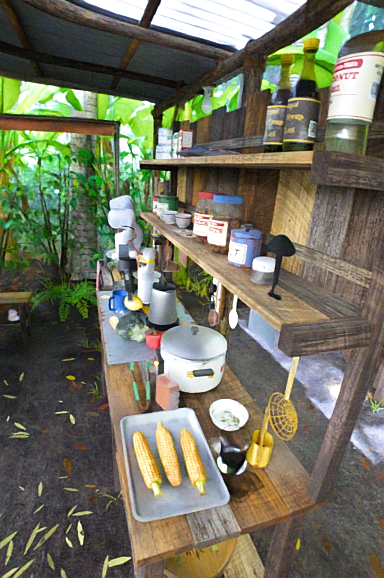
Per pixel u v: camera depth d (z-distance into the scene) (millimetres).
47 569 1268
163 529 709
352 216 701
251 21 1247
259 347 3093
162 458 867
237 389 1222
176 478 804
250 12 1175
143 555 653
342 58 524
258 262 777
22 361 2621
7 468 1661
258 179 1066
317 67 3587
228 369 1342
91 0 1262
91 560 1291
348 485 1696
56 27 1555
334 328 581
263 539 1409
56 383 2392
